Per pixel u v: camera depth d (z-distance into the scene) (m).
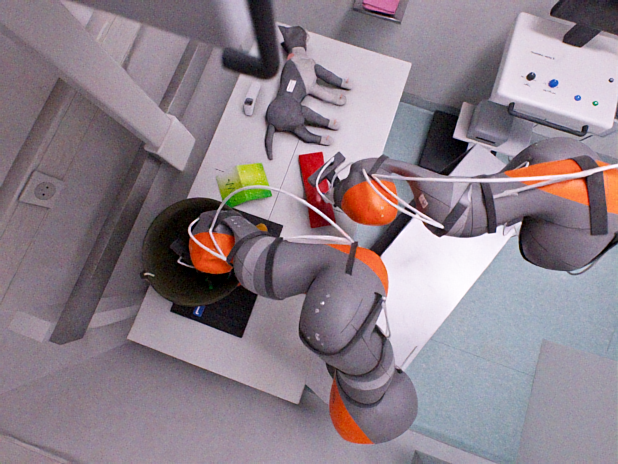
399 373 0.701
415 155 1.899
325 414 1.391
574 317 1.739
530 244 0.532
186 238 0.929
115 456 0.759
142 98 0.702
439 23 1.338
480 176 0.540
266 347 0.958
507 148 1.415
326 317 0.416
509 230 1.084
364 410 0.595
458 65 1.522
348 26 1.524
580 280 1.772
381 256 1.131
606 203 0.435
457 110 1.842
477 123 1.346
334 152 1.061
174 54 1.046
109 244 0.842
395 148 1.907
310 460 1.018
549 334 1.725
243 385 1.388
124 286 1.227
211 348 0.958
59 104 0.681
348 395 0.597
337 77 1.050
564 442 1.404
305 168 1.013
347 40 1.614
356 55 1.121
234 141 1.069
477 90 1.639
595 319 1.737
